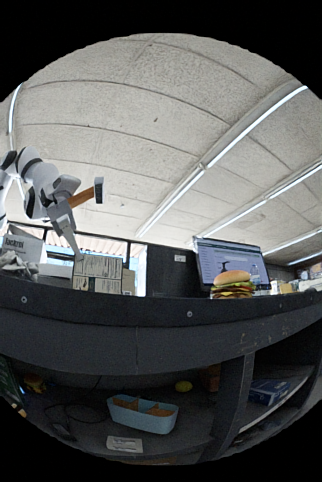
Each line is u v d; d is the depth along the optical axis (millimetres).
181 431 381
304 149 1496
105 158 2030
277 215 3156
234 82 956
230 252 1044
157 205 3093
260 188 2459
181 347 309
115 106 1318
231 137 1603
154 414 437
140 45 581
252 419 361
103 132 1635
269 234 4033
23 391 372
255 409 441
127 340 277
